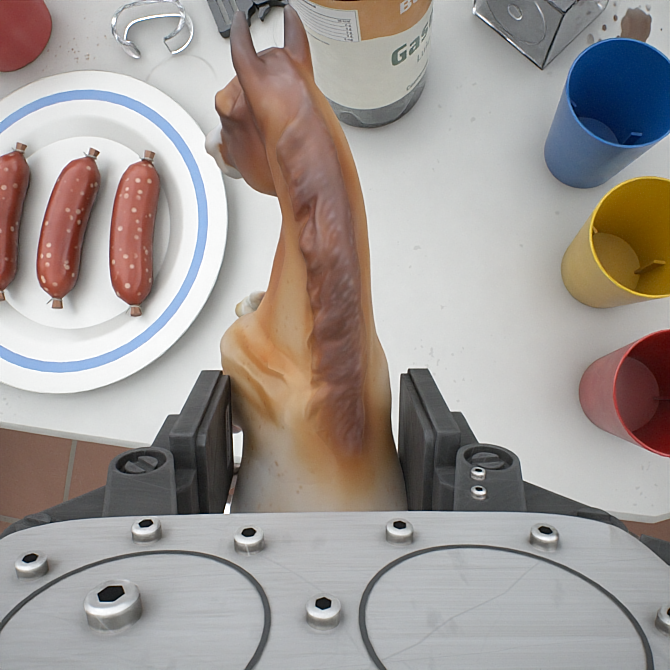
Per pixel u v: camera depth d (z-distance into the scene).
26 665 0.059
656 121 0.397
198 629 0.063
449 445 0.124
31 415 0.497
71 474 1.238
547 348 0.451
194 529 0.084
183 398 0.482
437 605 0.067
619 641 0.062
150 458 0.119
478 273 0.464
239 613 0.066
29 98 0.511
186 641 0.062
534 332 0.454
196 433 0.125
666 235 0.400
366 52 0.373
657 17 0.469
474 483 0.109
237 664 0.058
